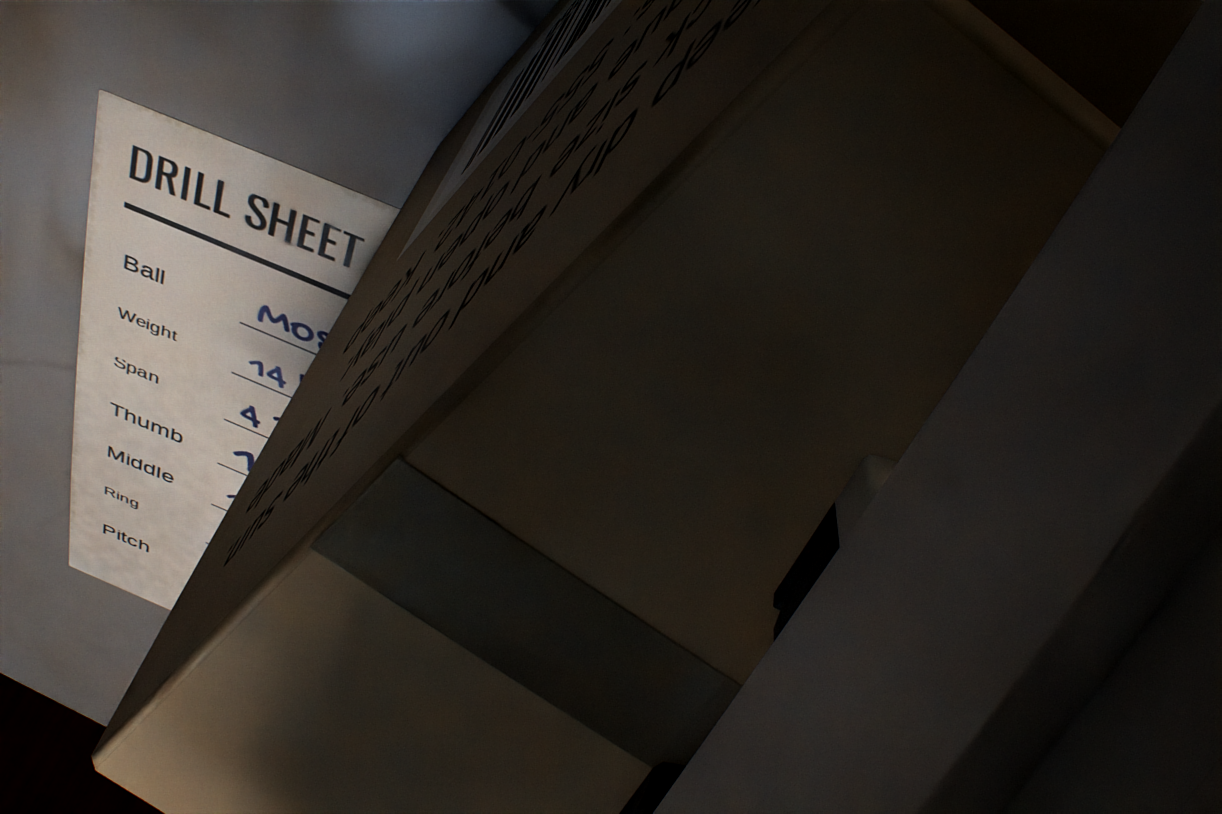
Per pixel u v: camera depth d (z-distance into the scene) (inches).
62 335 19.01
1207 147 2.97
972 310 6.53
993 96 5.88
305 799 10.49
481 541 8.27
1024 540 2.80
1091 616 2.46
